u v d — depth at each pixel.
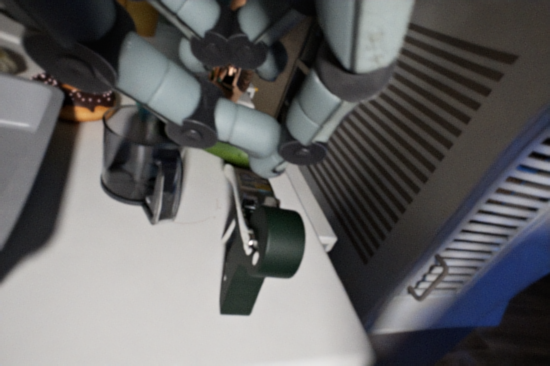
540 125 0.433
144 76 0.079
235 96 0.638
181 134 0.096
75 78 0.076
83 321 0.238
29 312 0.234
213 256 0.336
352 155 0.757
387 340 0.797
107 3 0.068
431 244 0.543
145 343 0.240
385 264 0.613
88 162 0.384
